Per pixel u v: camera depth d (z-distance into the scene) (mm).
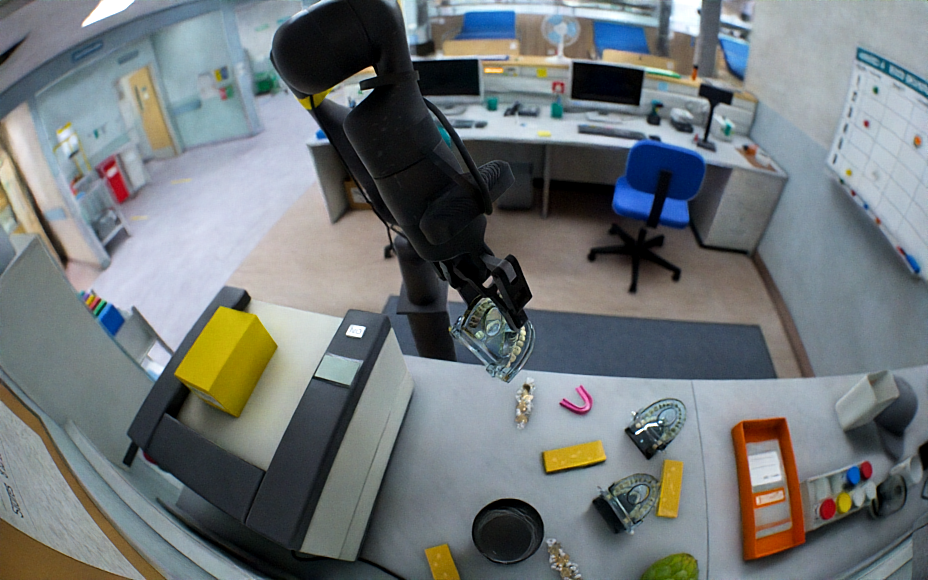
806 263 1565
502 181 274
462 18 5610
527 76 2341
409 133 254
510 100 2495
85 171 3016
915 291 682
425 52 5427
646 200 1887
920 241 645
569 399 654
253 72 7702
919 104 502
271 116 5806
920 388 446
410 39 5162
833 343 1249
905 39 435
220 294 569
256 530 283
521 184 2604
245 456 377
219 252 2580
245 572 245
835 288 1281
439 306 964
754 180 1843
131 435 339
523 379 694
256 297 2161
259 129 5008
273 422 420
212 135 4940
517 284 327
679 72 5499
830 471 421
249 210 3059
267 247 2576
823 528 338
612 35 4719
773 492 429
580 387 669
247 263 2441
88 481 204
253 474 335
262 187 3409
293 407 439
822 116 1282
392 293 2146
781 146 1775
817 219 1453
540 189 2978
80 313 390
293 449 365
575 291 2094
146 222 3218
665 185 1578
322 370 450
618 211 1878
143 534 200
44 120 1909
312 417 399
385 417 539
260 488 323
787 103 1618
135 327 1032
